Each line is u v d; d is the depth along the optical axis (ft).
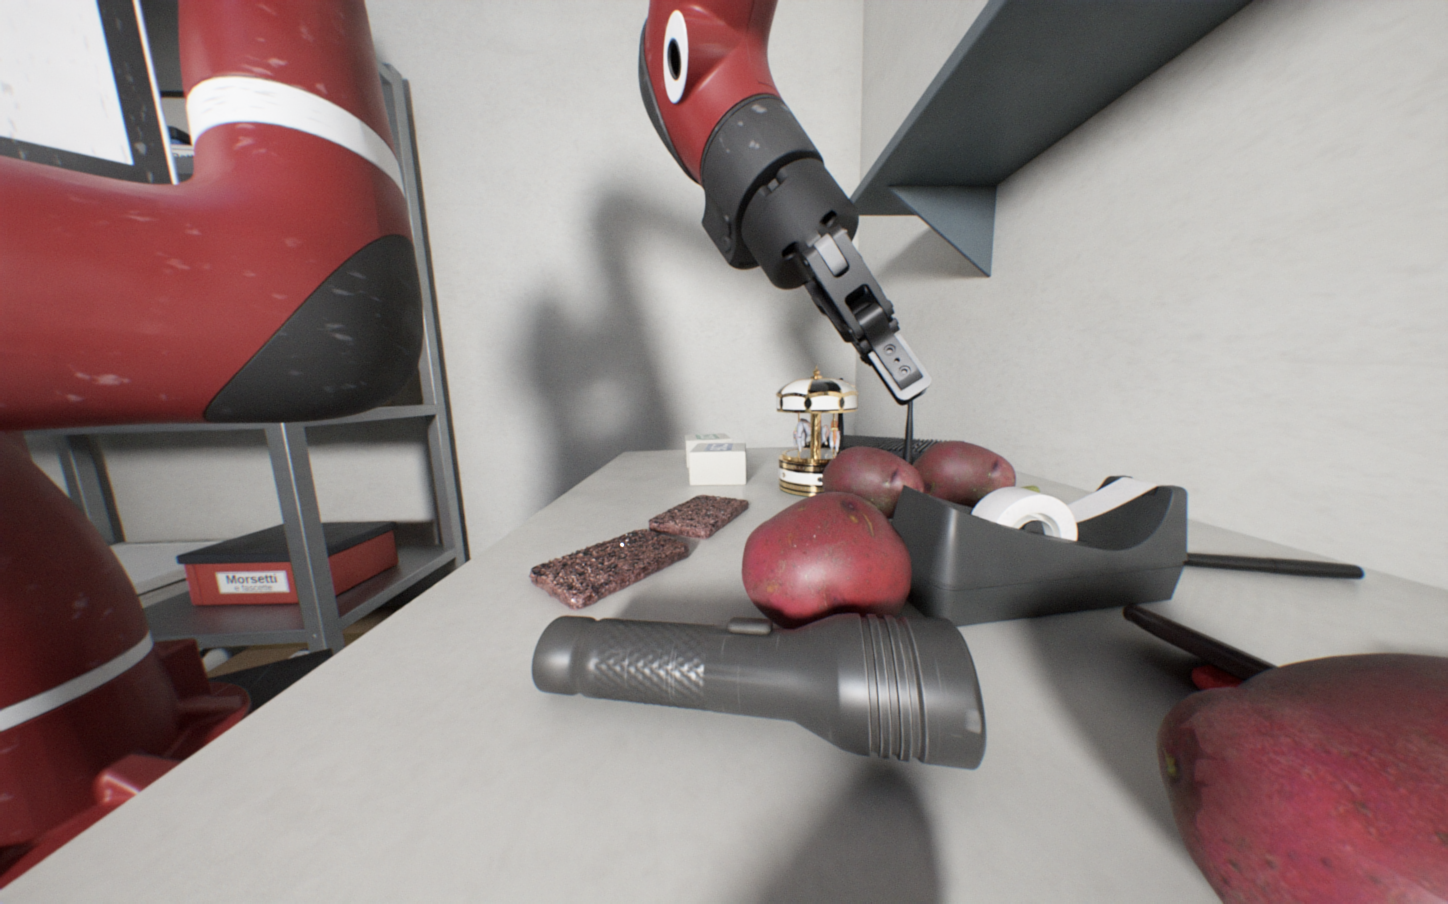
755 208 0.866
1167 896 0.313
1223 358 1.069
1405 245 0.784
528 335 3.651
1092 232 1.425
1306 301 0.917
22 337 0.558
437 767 0.434
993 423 1.963
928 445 1.839
